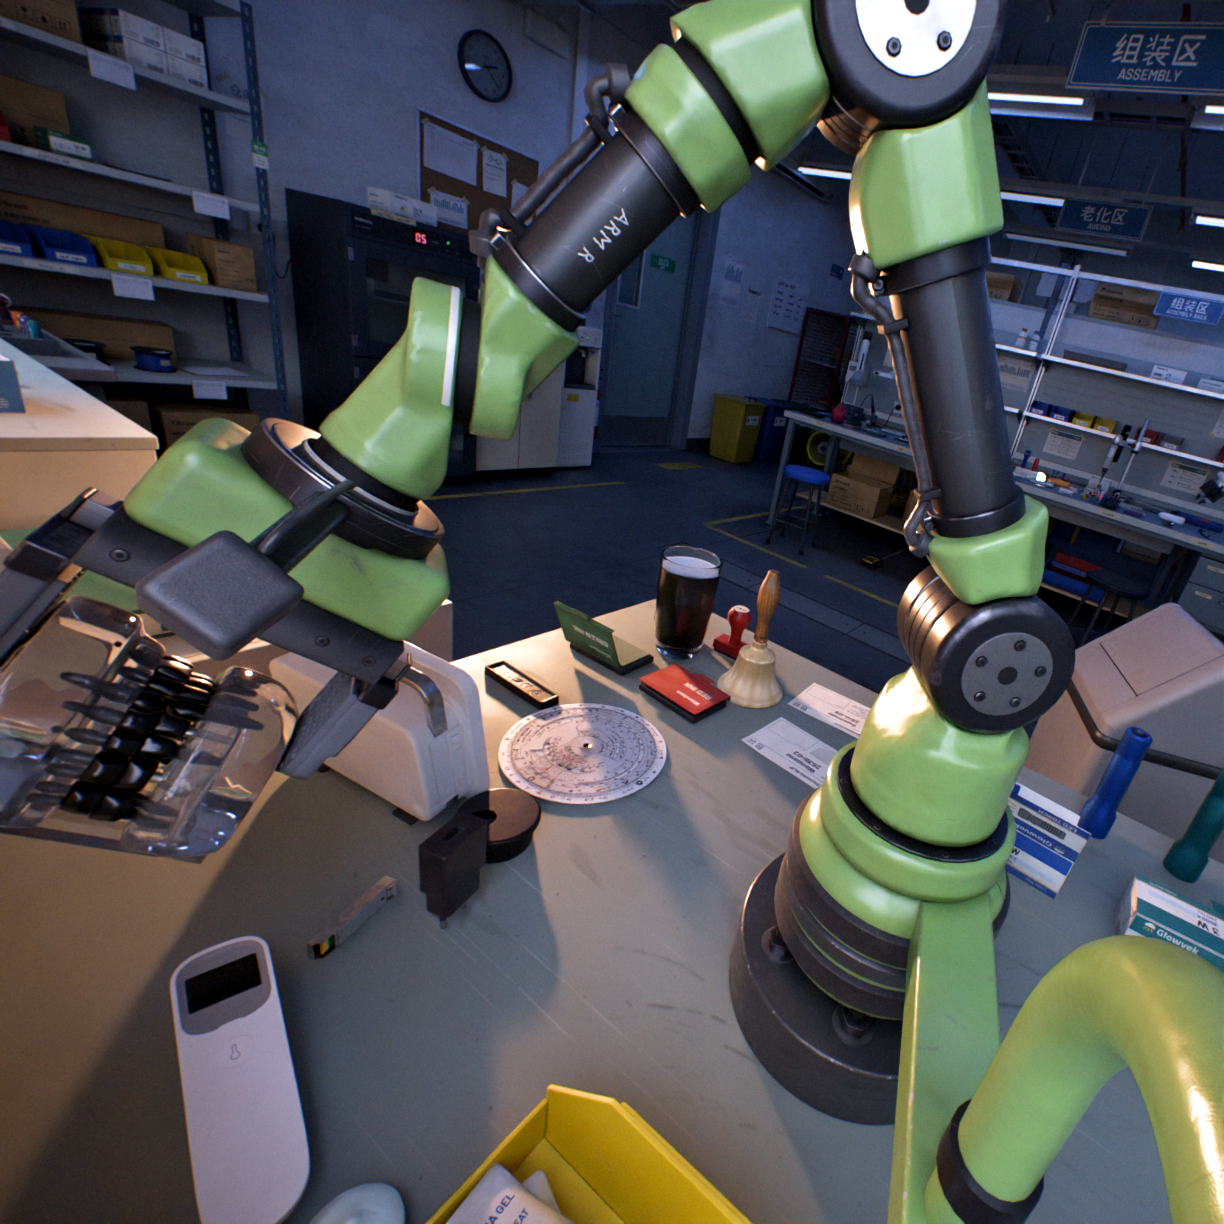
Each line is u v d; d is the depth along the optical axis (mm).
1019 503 289
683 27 204
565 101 3837
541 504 3634
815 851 363
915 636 327
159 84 2254
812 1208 323
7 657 216
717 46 201
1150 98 4262
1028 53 4089
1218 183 5355
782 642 2723
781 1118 357
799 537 4236
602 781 564
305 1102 315
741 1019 392
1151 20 3447
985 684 304
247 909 394
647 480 4673
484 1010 372
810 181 5765
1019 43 3999
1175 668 1261
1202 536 3147
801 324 6835
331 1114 313
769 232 5855
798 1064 358
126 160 2489
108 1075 307
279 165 2868
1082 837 517
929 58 204
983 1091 191
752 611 2948
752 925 412
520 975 396
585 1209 300
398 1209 276
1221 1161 80
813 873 359
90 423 931
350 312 2855
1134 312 3794
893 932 334
